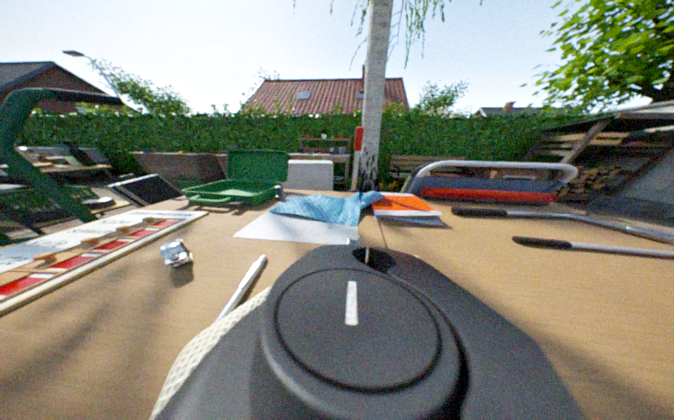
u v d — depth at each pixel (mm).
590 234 326
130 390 107
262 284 191
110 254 227
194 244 264
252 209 414
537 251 266
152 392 106
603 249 265
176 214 361
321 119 2458
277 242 274
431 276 52
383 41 1444
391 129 2393
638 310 169
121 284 186
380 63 1538
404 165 2718
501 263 236
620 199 1996
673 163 1753
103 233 279
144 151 2205
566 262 241
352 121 2400
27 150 1118
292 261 230
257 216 374
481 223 364
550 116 2122
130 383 110
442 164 457
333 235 299
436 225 340
